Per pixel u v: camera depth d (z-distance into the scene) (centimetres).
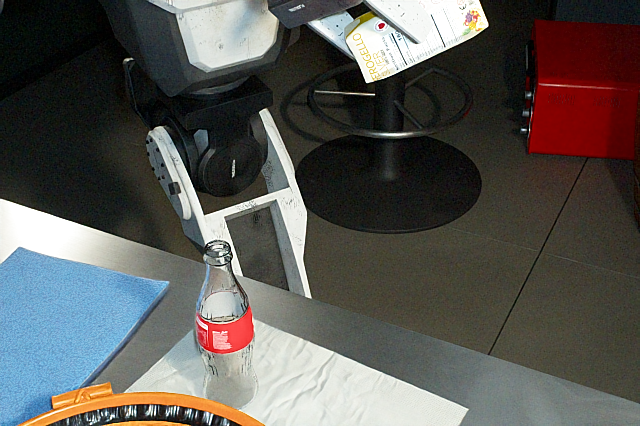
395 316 226.2
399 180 272.7
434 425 78.9
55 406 73.6
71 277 97.5
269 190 131.7
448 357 86.2
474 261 244.5
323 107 322.3
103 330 90.1
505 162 287.7
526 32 374.9
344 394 82.2
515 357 212.9
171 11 100.3
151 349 88.1
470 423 79.2
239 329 75.3
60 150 300.4
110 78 346.4
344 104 323.9
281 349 87.4
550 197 270.1
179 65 106.8
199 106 114.6
